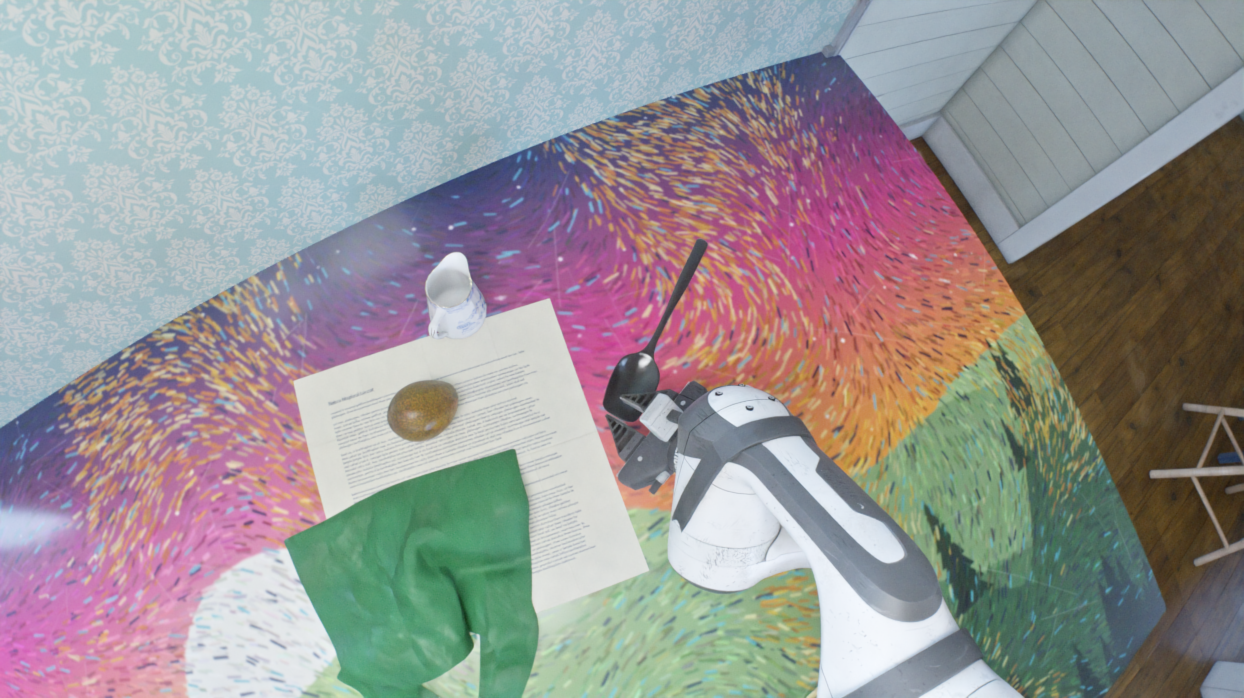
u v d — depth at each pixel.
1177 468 1.875
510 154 0.849
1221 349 2.131
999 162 1.845
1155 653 1.625
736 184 0.890
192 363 0.693
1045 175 1.690
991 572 0.769
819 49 1.006
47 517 0.593
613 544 0.713
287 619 0.624
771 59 0.963
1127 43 1.209
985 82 1.735
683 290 0.805
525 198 0.832
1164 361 2.020
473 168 0.830
